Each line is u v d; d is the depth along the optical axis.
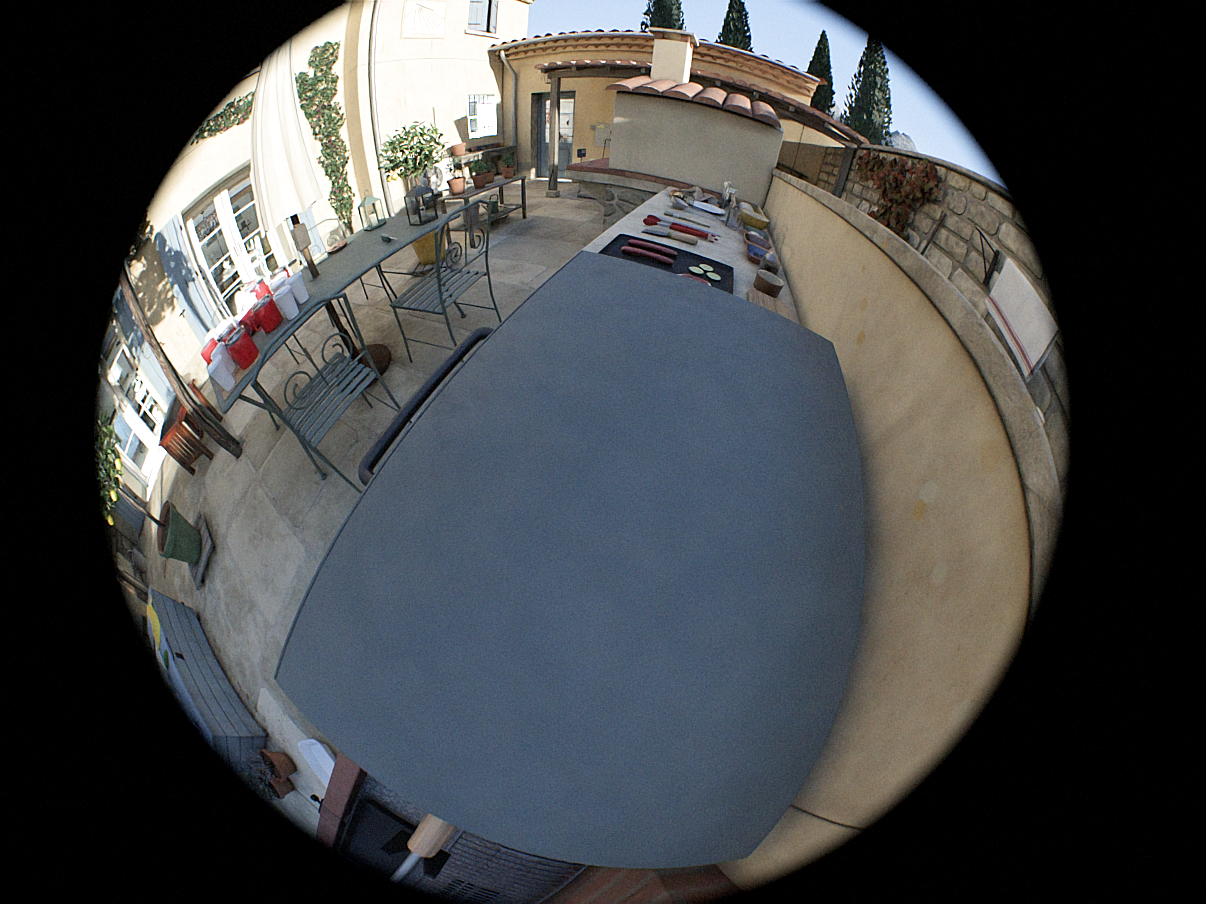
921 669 0.073
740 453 0.245
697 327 0.342
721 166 1.308
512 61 2.589
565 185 4.589
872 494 0.268
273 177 0.446
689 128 1.174
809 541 0.199
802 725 0.109
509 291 2.166
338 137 1.742
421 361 1.712
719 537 0.204
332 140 1.698
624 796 0.093
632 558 0.195
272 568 0.900
